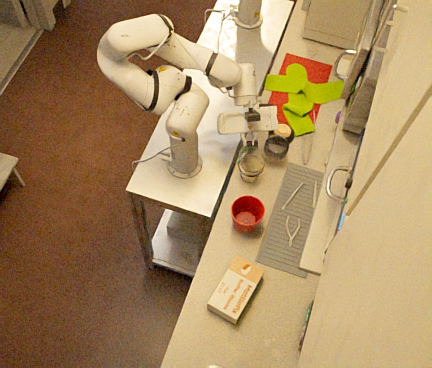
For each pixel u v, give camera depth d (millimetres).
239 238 1630
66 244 2551
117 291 2457
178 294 2464
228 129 1633
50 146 2796
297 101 1871
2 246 2531
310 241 1201
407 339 384
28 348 2323
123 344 2349
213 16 2114
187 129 1514
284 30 2278
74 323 2381
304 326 1467
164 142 1833
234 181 1720
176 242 2420
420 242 428
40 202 2645
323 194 1257
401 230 498
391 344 417
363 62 1225
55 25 3184
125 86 1450
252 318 1520
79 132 2843
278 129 1772
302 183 1717
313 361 740
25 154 2767
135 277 2492
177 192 1747
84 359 2313
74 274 2485
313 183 1726
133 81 1441
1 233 2561
